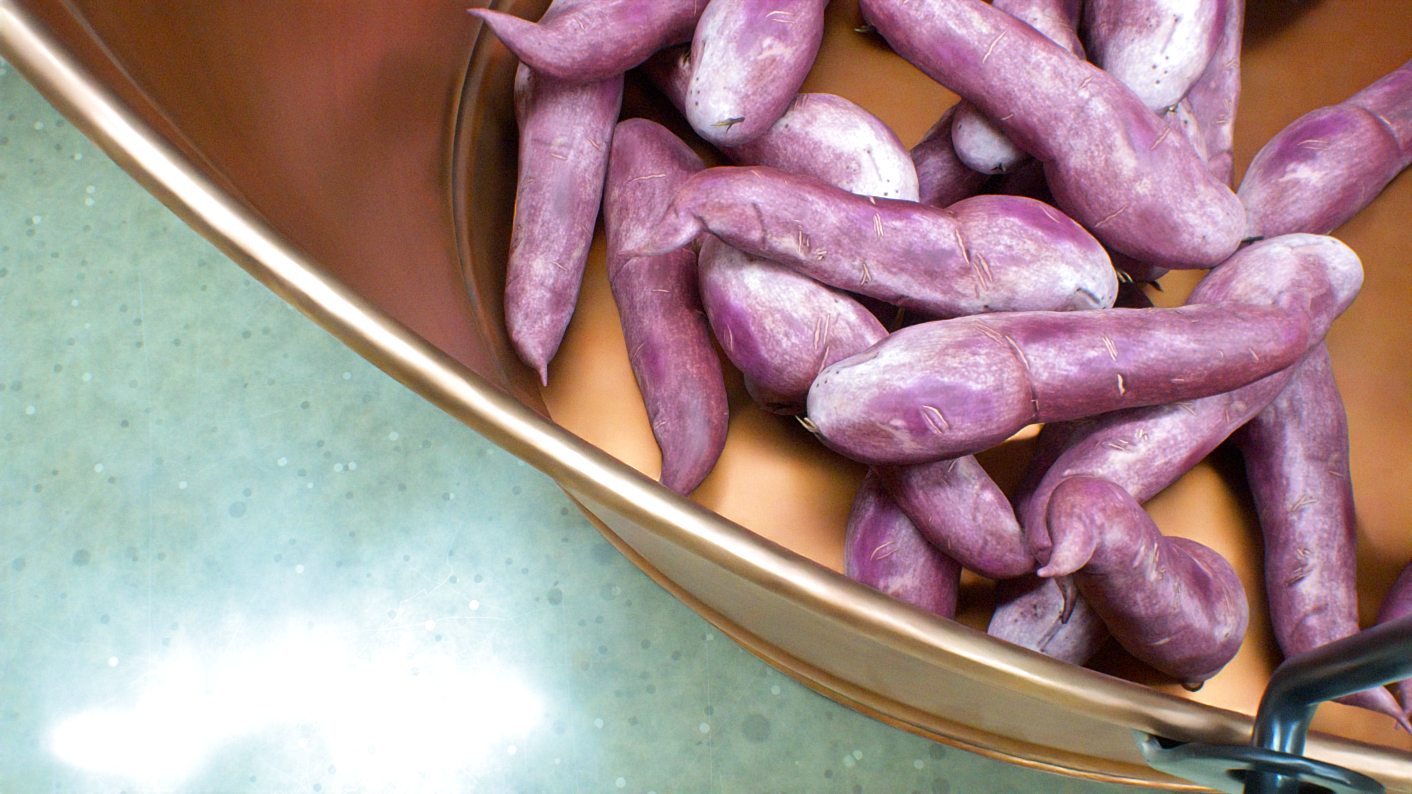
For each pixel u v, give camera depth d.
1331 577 0.441
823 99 0.467
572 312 0.474
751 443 0.488
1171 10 0.440
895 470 0.430
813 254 0.426
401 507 0.532
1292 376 0.453
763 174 0.422
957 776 0.501
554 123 0.475
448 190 0.453
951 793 0.499
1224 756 0.223
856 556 0.448
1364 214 0.507
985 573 0.427
